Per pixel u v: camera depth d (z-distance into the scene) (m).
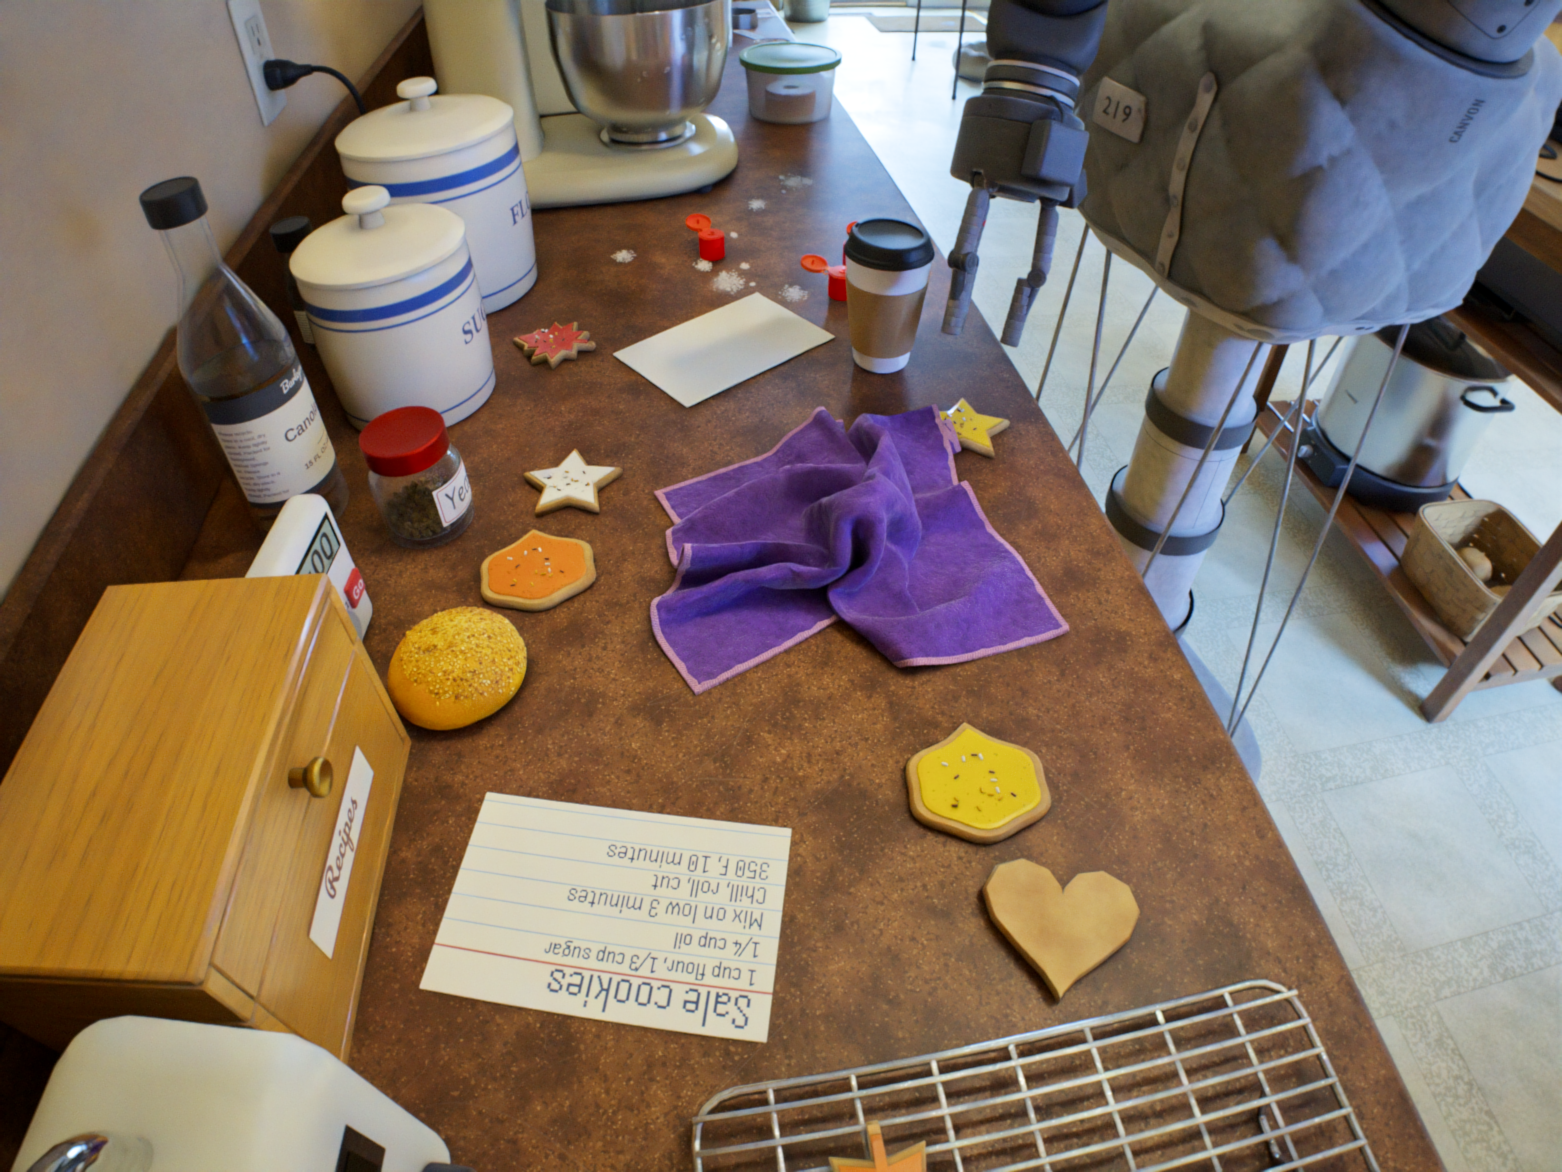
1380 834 1.370
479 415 0.664
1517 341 1.307
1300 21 0.569
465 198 0.691
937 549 0.550
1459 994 1.172
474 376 0.648
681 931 0.386
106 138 0.507
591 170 0.919
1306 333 0.697
